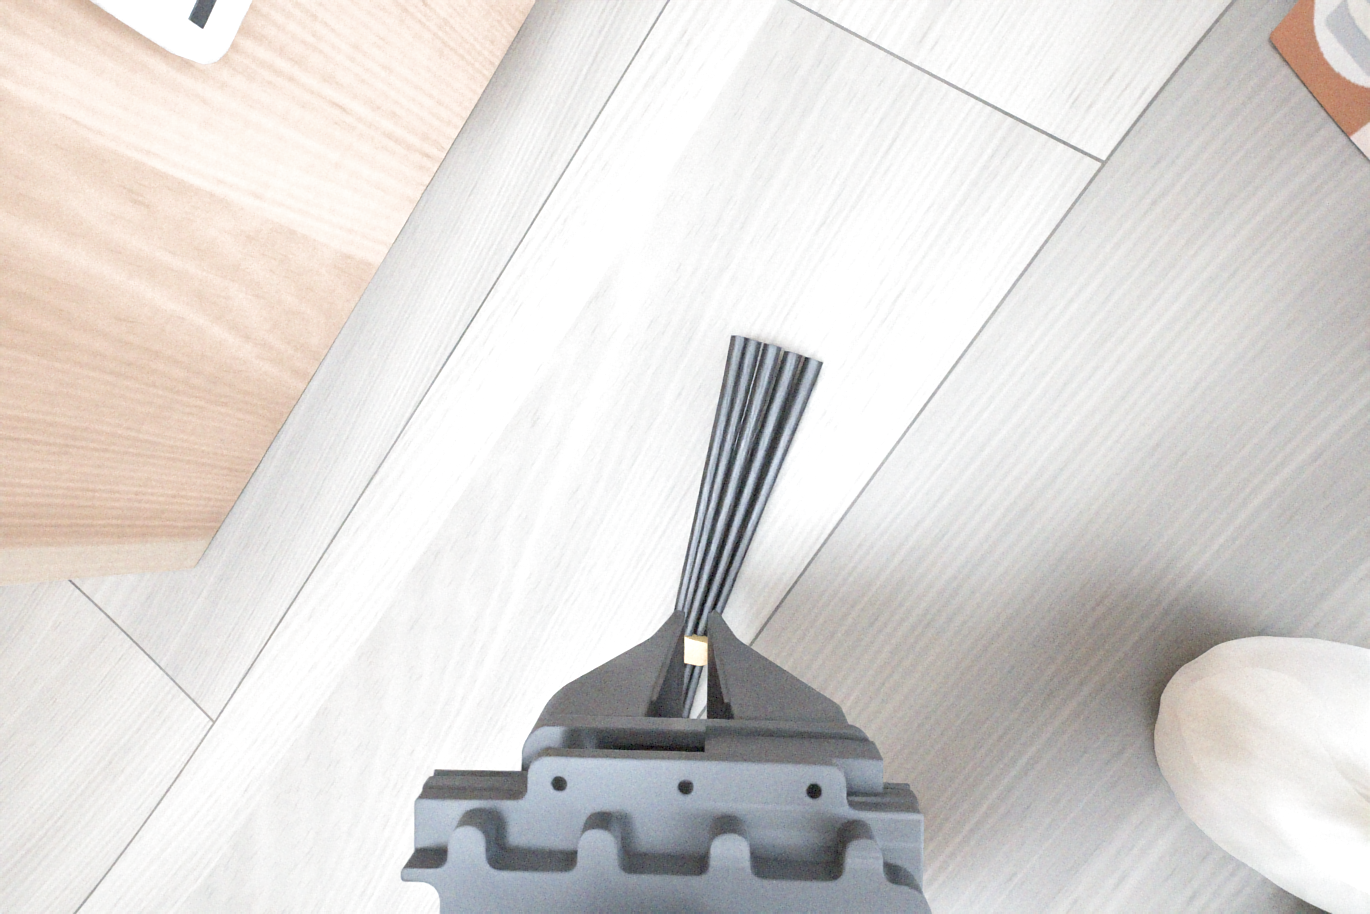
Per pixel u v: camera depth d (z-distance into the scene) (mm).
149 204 236
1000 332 250
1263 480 229
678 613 219
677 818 130
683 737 141
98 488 280
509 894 126
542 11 304
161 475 297
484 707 297
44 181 216
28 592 363
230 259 266
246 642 330
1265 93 234
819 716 147
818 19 272
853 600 259
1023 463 247
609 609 284
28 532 272
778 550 267
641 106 290
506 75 307
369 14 255
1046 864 240
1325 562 224
